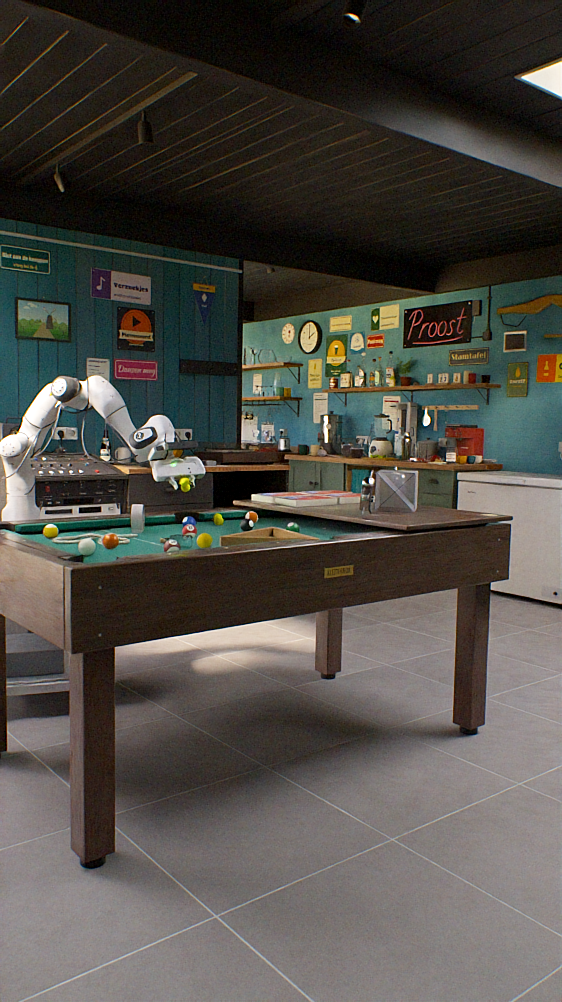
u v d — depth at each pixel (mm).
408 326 6956
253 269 6866
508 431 6216
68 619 1954
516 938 1841
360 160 4016
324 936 1837
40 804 2446
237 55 2575
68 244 4677
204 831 2301
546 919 1915
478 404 6430
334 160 4022
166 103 3343
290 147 3845
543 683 3700
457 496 5987
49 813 2391
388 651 4186
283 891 2011
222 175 4294
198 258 5235
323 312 7849
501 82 3086
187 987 1662
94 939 1811
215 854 2179
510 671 3875
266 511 3387
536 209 4849
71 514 4212
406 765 2775
